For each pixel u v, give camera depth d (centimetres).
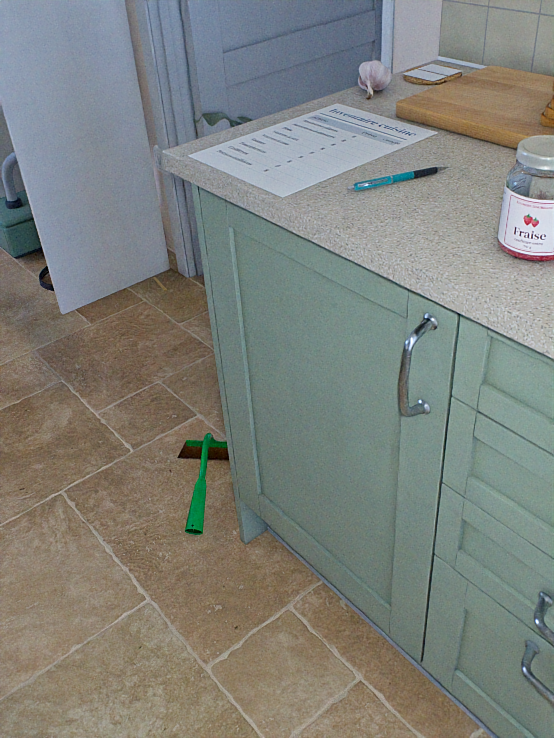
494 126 99.8
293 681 136.0
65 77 210.1
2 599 154.7
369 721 129.1
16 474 184.8
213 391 206.5
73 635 146.7
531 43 120.0
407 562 110.1
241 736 128.5
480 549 95.6
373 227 82.9
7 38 195.5
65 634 147.0
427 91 113.8
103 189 233.6
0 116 283.3
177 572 157.4
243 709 132.4
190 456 184.6
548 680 96.2
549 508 82.1
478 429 84.5
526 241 73.0
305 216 86.4
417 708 130.5
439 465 93.4
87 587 155.8
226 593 152.4
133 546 163.9
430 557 104.5
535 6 116.8
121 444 191.2
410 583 112.1
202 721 131.0
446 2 129.2
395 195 89.3
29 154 213.2
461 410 85.4
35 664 142.1
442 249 77.8
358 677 135.9
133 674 139.1
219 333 126.8
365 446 106.8
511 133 97.8
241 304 117.8
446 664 114.1
